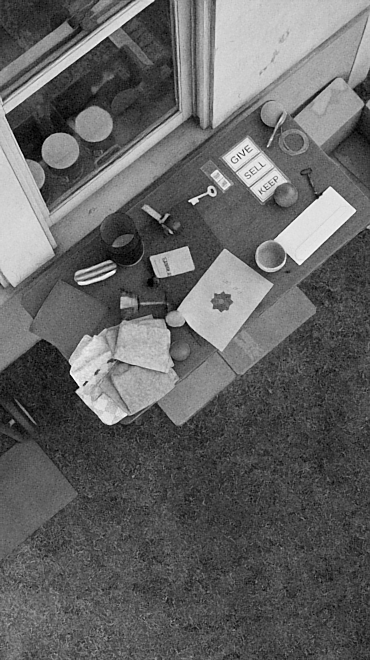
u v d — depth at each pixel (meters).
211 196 2.883
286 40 2.781
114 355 2.703
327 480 3.425
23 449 3.466
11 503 3.428
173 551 3.384
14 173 2.292
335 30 3.008
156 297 2.821
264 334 3.533
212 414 3.483
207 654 3.321
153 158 2.942
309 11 2.723
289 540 3.389
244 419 3.482
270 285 2.822
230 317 2.801
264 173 2.894
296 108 3.451
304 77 3.230
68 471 3.446
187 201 2.876
